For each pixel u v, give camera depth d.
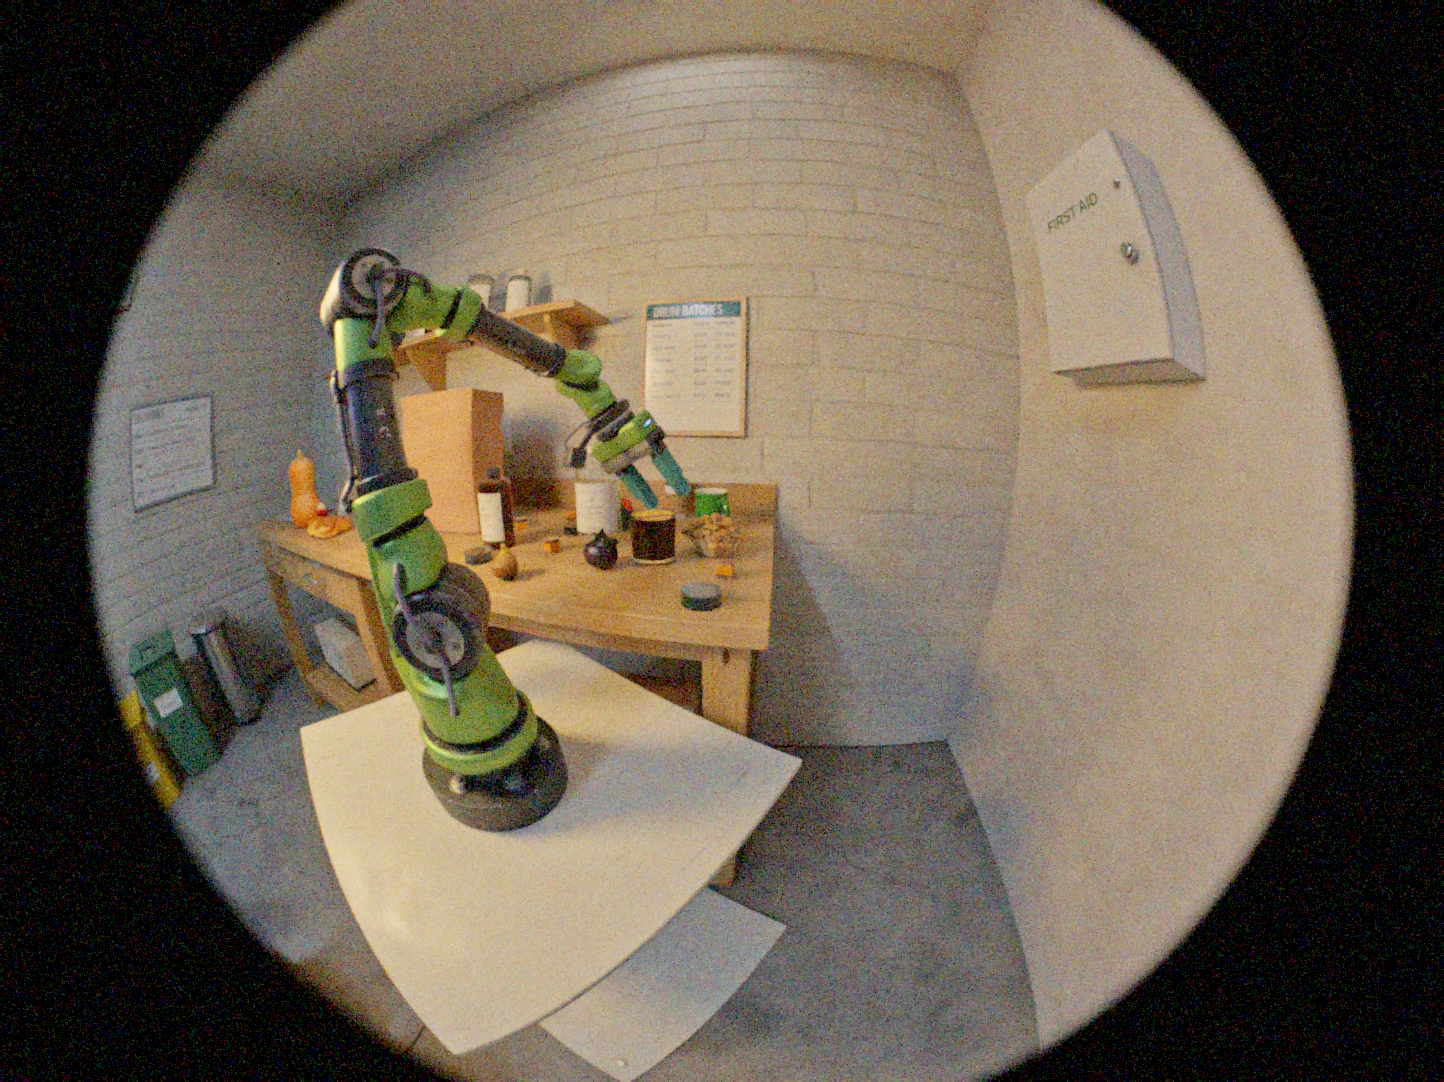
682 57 0.797
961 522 1.044
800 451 1.074
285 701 0.885
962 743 1.081
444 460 0.818
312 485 0.814
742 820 0.320
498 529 0.737
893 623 1.136
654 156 0.929
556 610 0.532
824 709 1.233
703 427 1.086
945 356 0.956
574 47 0.665
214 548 0.711
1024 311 0.844
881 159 0.836
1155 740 0.299
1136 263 0.285
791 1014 0.306
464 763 0.258
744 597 0.580
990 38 0.333
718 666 0.557
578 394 0.490
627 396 1.109
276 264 0.792
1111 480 0.565
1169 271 0.234
